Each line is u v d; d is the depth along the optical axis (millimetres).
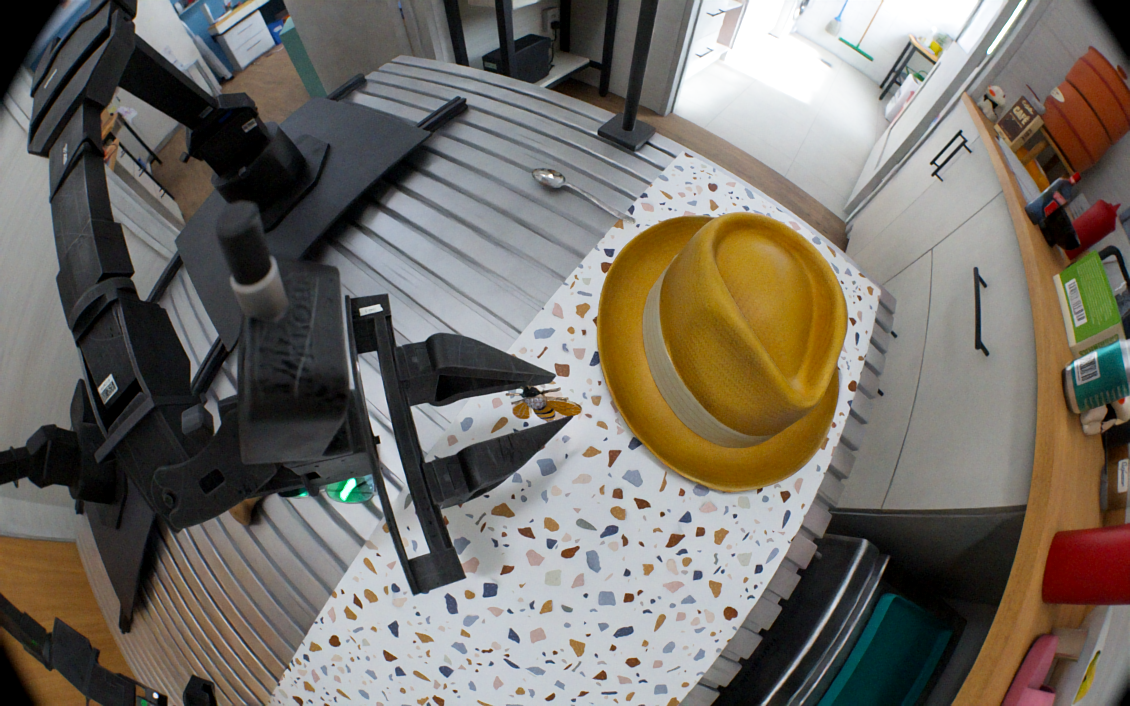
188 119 171
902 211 786
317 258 365
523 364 206
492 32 979
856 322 364
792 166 1403
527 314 350
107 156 467
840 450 322
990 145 337
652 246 365
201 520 91
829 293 247
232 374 322
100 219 57
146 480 78
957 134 469
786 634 386
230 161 279
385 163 375
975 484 251
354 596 266
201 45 1215
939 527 312
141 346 84
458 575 135
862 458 523
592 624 272
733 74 1645
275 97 1594
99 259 57
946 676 291
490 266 364
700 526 299
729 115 1487
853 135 1581
